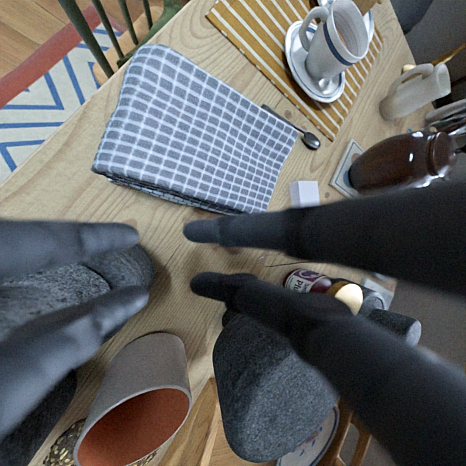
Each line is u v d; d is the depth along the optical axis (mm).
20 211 140
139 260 147
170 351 168
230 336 154
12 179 137
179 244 202
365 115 360
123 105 116
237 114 150
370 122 371
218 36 204
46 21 629
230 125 151
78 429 161
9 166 610
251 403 106
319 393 139
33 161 141
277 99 252
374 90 369
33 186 143
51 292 94
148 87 121
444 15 725
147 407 162
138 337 189
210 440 181
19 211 140
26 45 611
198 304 219
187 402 147
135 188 167
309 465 325
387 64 385
